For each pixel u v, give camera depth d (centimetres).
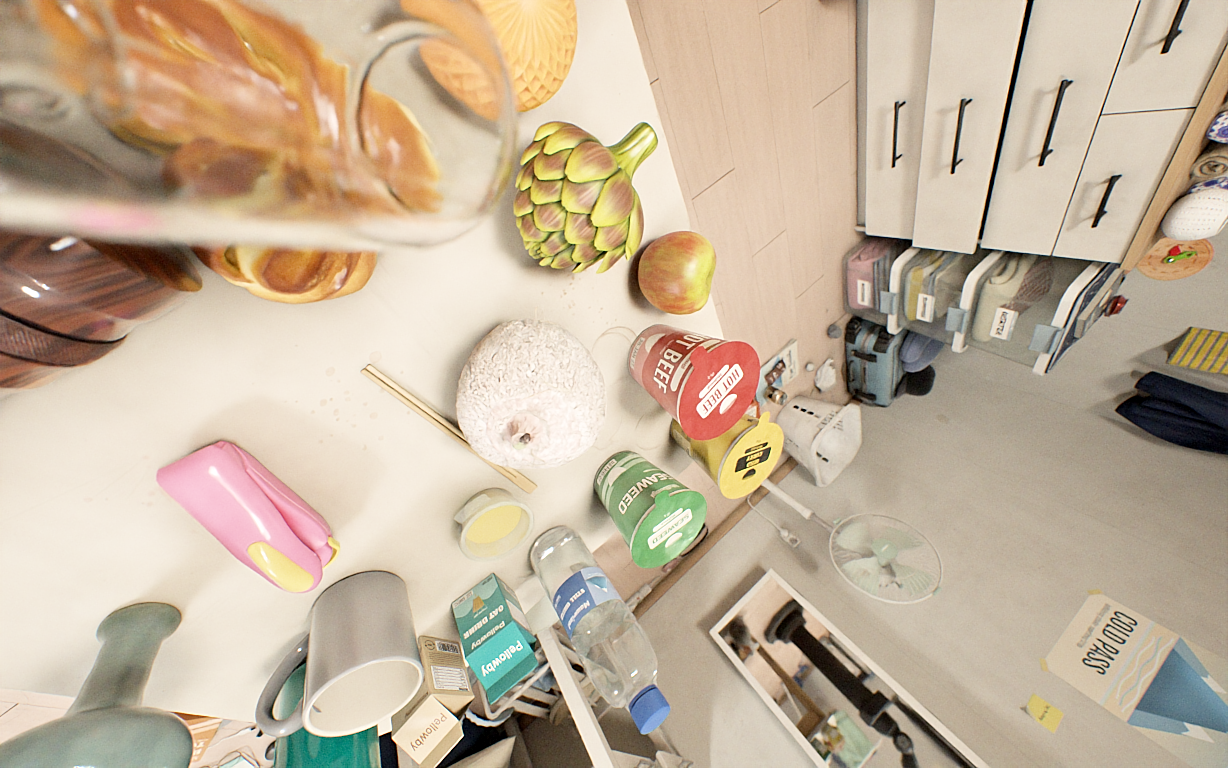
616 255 28.1
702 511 43.8
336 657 30.0
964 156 121.3
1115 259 113.0
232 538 25.7
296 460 30.1
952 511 181.2
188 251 22.7
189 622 31.0
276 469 29.7
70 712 23.0
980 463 189.6
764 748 153.9
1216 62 82.3
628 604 200.1
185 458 24.6
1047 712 132.5
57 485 23.9
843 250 173.9
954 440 201.1
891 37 119.8
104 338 18.9
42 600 25.8
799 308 174.8
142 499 26.3
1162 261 123.5
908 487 195.0
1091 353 170.5
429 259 29.1
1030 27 98.2
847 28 126.3
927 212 139.3
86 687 24.4
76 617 27.1
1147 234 104.5
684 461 56.0
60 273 16.2
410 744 38.5
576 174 23.6
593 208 24.8
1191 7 80.6
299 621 35.8
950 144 122.0
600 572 42.9
